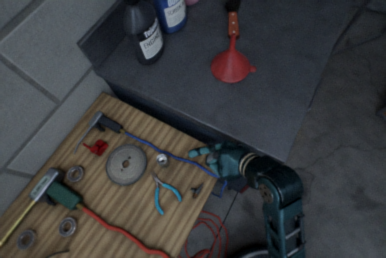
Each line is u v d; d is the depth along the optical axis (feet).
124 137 2.283
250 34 2.267
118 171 2.115
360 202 4.225
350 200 4.252
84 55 2.121
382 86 5.151
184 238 1.865
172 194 2.017
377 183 4.334
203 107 1.975
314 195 4.339
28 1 1.530
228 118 1.912
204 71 2.129
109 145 2.262
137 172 2.092
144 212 1.975
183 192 2.016
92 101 2.484
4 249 1.952
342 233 4.048
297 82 1.997
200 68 2.147
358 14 4.407
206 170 2.015
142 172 2.087
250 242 4.110
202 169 2.029
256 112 1.913
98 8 2.035
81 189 2.105
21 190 2.155
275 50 2.160
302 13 2.323
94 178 2.137
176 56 2.231
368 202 4.215
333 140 4.741
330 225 4.113
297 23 2.274
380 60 5.433
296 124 1.839
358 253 3.910
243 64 2.000
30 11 1.570
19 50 1.610
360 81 5.250
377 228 4.037
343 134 4.775
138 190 2.057
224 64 1.972
